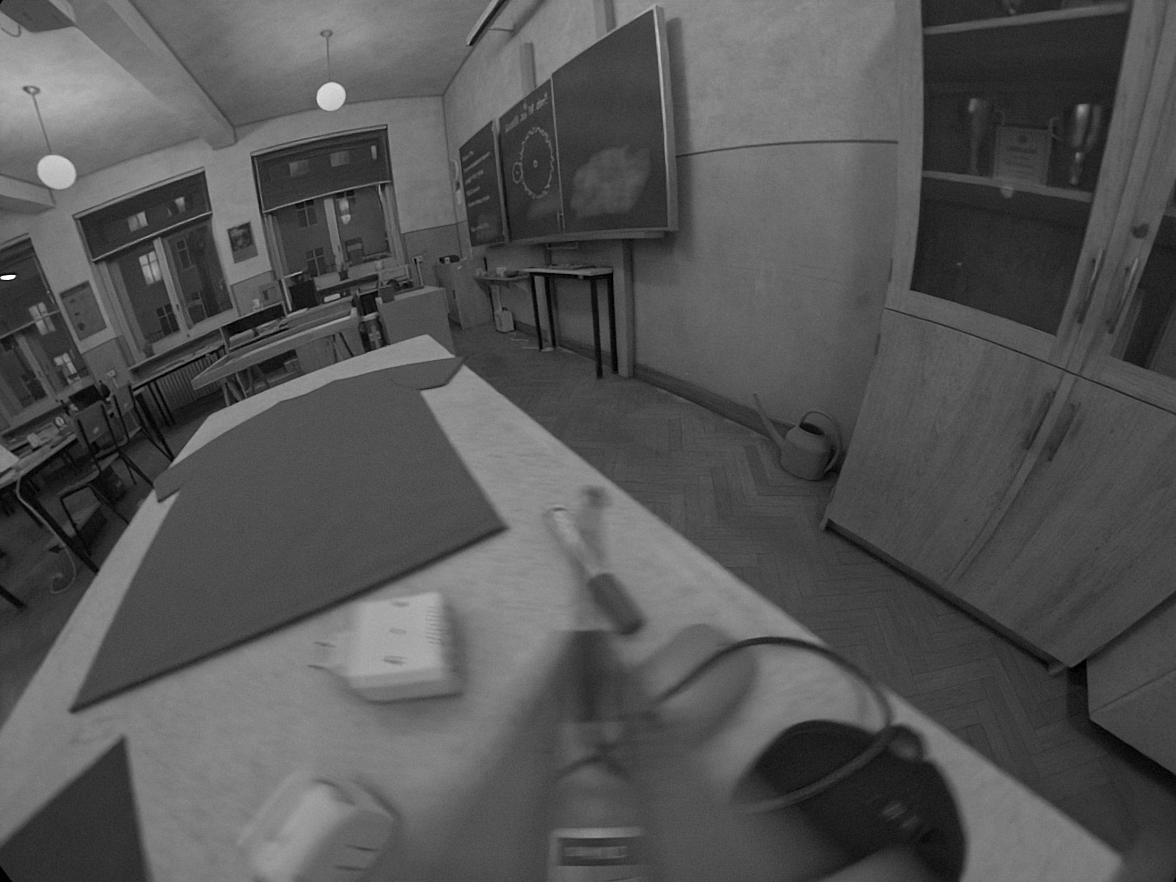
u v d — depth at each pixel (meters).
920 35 0.320
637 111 1.364
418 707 0.173
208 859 0.060
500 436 0.451
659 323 2.066
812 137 0.937
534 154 2.221
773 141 1.066
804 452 1.345
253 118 2.139
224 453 0.467
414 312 1.928
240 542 0.283
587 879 0.083
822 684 0.165
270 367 3.439
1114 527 0.310
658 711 0.059
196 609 0.201
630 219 1.743
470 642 0.216
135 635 0.158
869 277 1.023
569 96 1.649
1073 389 0.366
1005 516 0.557
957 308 0.559
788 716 0.154
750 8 0.777
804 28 0.697
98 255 1.685
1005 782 0.073
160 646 0.158
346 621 0.223
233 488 0.372
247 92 1.681
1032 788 0.263
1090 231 0.252
